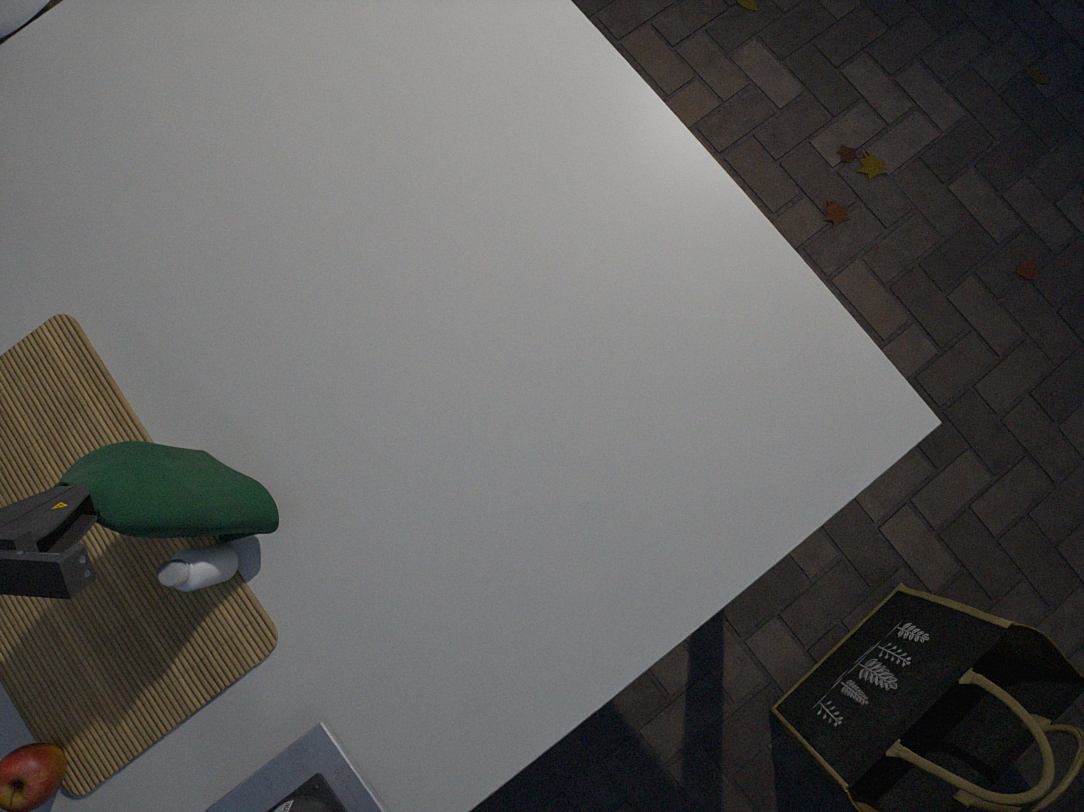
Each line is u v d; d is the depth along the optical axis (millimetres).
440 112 675
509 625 596
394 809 572
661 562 603
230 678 587
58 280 652
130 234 658
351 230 656
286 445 623
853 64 1532
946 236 1468
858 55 1540
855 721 1089
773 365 630
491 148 668
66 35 697
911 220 1472
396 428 625
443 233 654
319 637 596
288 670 592
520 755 578
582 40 686
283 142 672
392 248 652
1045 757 809
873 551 1360
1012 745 1003
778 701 1307
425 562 605
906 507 1371
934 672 1047
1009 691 1103
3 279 653
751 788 1291
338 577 604
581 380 630
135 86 685
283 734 583
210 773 578
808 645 1335
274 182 665
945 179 1485
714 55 1541
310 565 606
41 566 330
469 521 611
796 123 1510
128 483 468
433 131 671
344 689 589
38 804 529
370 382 632
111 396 628
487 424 624
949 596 1342
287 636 596
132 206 663
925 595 1243
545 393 628
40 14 879
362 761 579
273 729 584
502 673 589
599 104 674
